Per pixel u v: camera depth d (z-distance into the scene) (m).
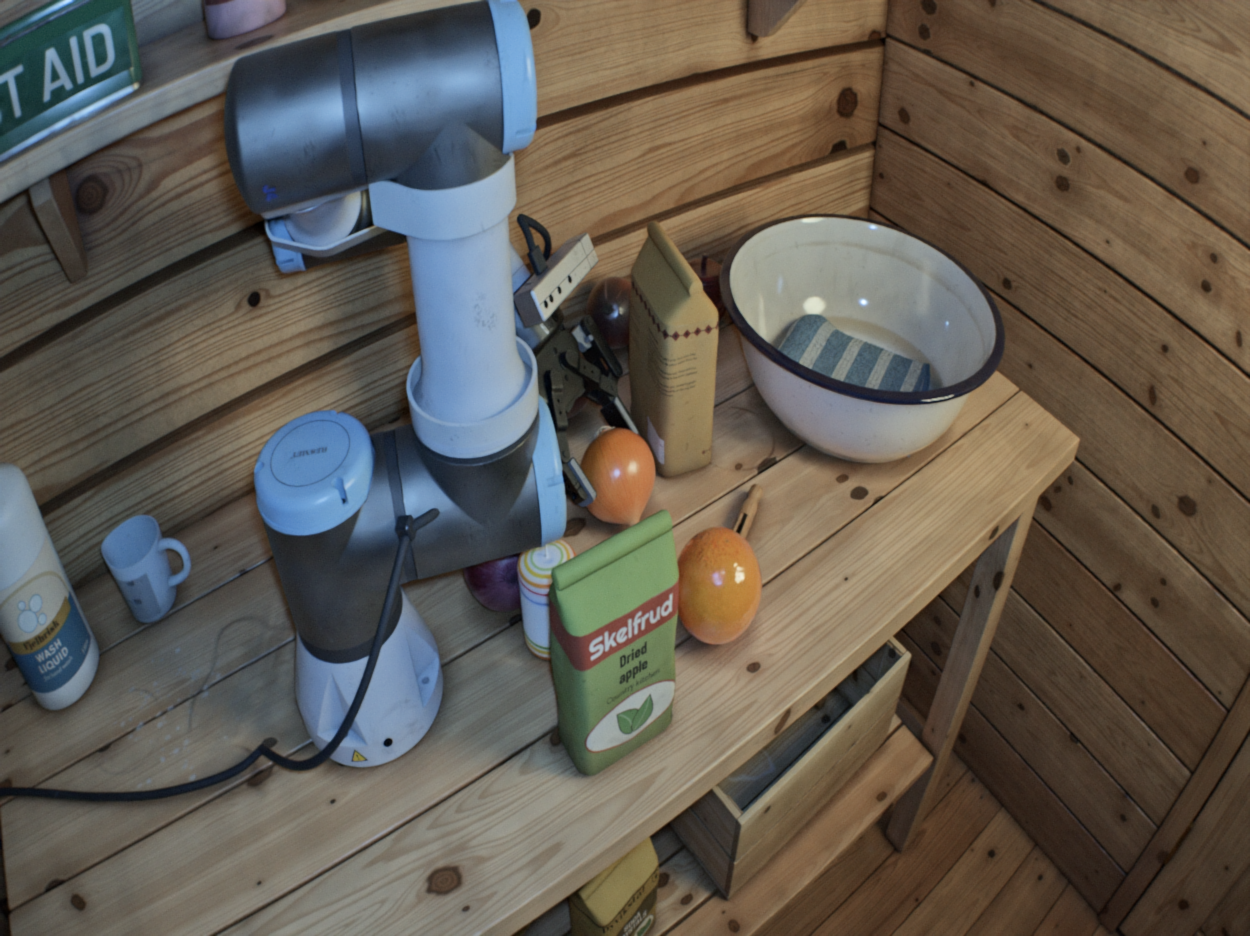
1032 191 0.979
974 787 1.398
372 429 0.911
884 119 1.169
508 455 0.541
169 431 0.756
